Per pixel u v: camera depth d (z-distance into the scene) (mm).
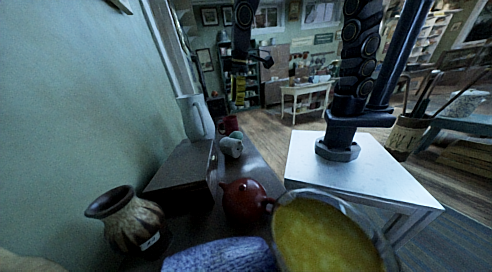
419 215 327
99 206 170
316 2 3750
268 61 333
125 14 484
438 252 693
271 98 4063
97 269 207
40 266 128
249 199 237
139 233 177
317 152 543
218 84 4049
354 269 88
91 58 291
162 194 266
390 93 400
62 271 138
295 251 102
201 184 267
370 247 97
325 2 3805
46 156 180
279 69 4004
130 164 329
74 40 262
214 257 126
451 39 5180
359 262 91
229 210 236
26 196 155
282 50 3754
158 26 1334
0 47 163
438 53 5541
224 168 427
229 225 257
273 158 1680
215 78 3948
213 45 3553
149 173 397
